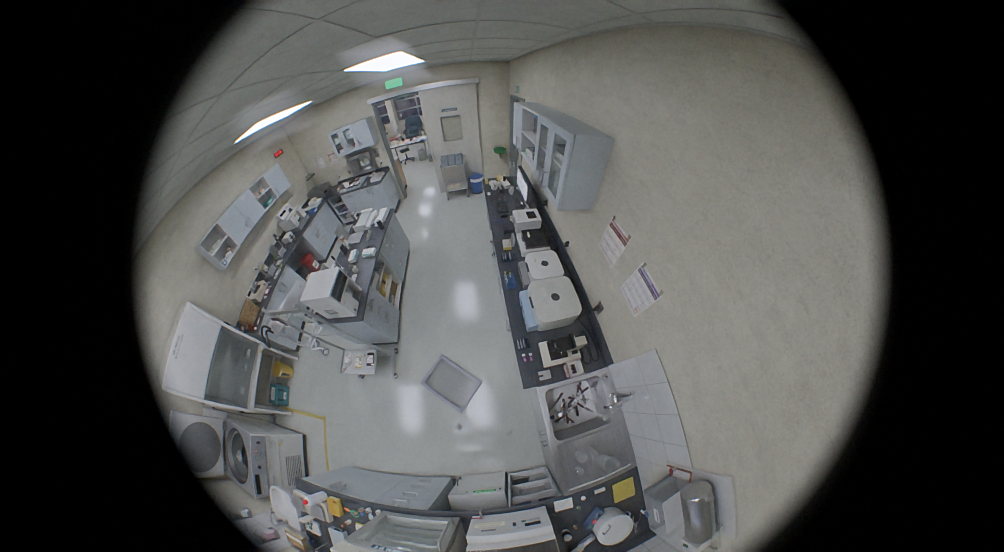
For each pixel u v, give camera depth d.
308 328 2.141
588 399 1.348
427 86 2.303
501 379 2.014
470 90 2.567
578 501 0.685
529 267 1.630
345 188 3.081
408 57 1.080
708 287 0.514
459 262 3.020
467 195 4.085
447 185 4.015
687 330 0.618
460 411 1.741
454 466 1.371
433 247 3.211
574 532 0.515
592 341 1.429
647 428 0.789
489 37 0.869
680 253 0.639
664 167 0.617
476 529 0.480
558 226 1.984
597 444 0.951
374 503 0.559
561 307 1.349
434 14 0.380
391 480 1.001
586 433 1.006
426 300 2.603
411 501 0.718
